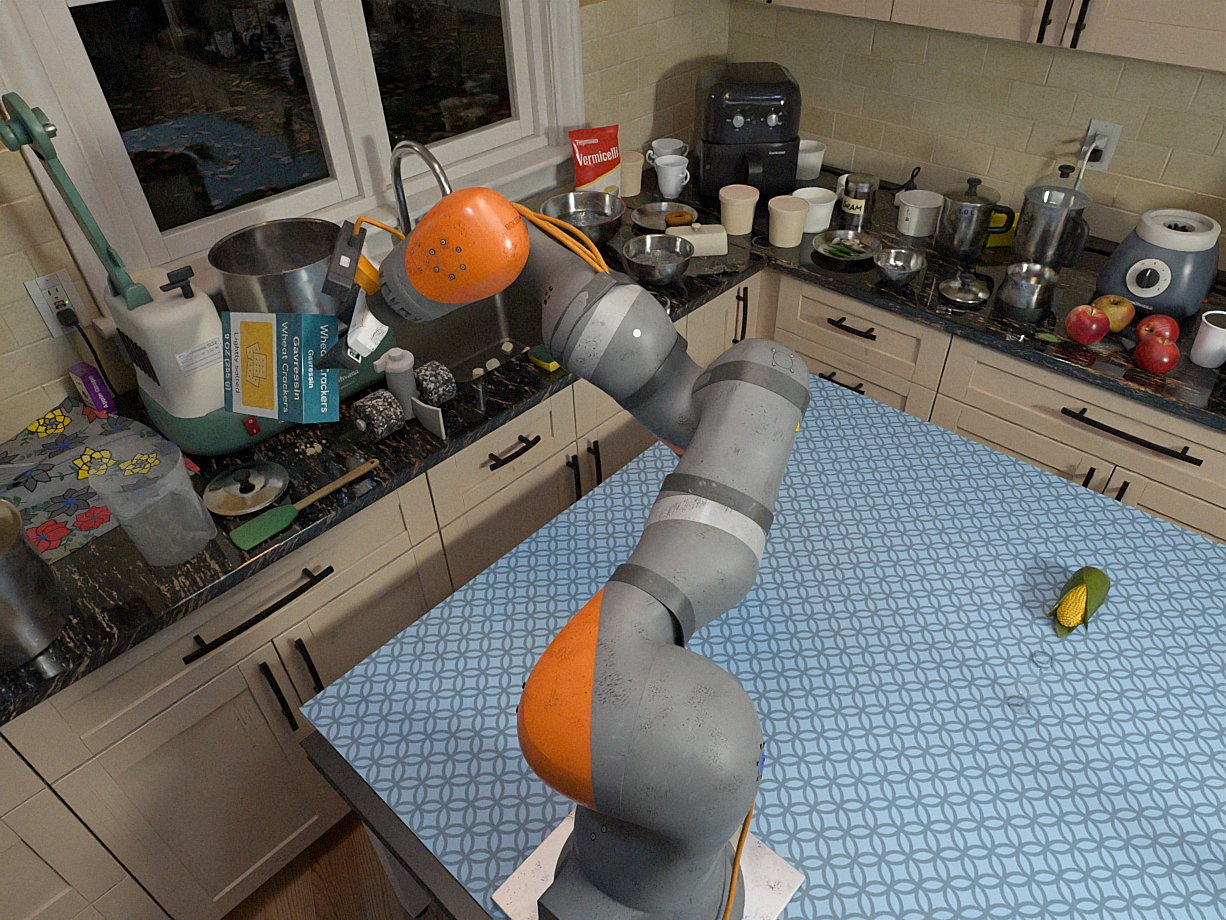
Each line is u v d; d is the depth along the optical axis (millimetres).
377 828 1111
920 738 1192
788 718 1222
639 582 825
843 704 1238
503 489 1693
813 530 1526
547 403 1678
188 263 1649
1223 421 1492
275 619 1388
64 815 1244
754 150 2190
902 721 1214
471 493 1623
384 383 1638
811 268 1977
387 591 1565
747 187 2126
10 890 1240
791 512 1564
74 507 1370
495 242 946
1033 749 1174
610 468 1975
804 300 2061
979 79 2082
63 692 1156
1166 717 1208
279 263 1622
